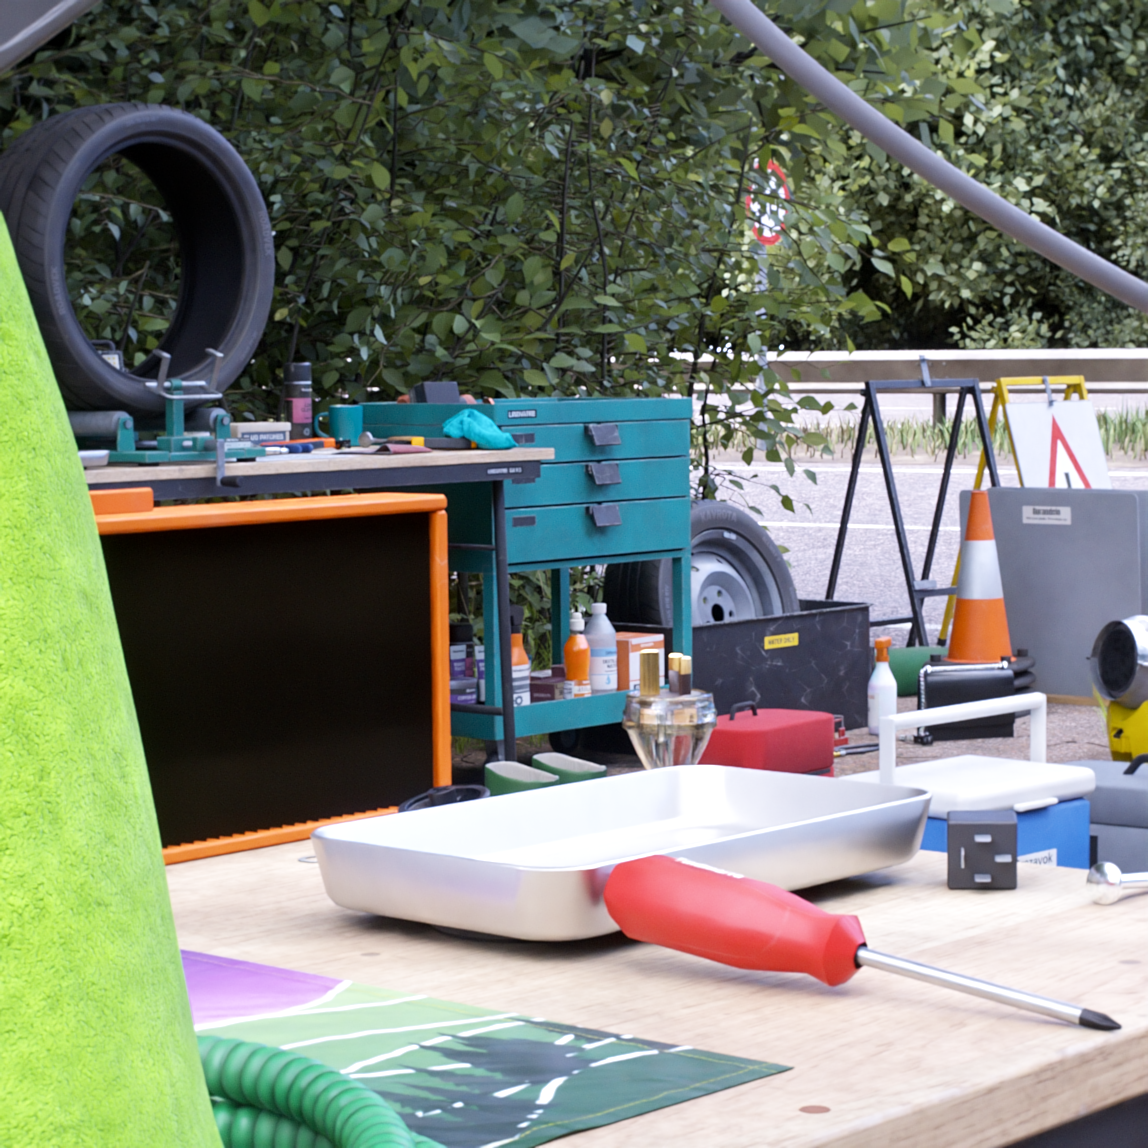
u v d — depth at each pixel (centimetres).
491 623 692.8
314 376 848.8
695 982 101.8
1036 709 487.5
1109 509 853.7
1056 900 115.9
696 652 759.9
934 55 3448.8
